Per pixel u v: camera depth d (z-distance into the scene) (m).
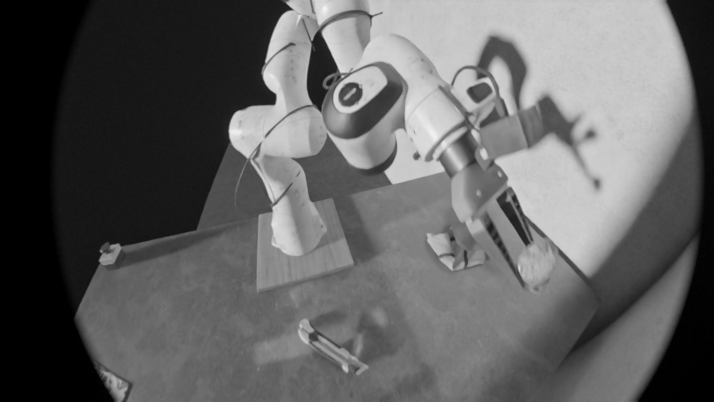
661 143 0.305
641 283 0.362
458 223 0.761
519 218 0.245
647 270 0.348
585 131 0.519
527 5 0.598
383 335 0.463
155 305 0.420
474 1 0.821
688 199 0.245
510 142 0.178
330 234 0.687
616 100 0.407
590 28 0.424
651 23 0.262
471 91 0.240
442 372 0.391
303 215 0.580
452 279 0.584
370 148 0.287
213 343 0.392
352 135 0.257
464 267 0.606
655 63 0.282
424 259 0.641
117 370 0.254
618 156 0.428
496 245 0.210
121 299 0.394
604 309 0.472
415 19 1.288
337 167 2.390
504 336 0.440
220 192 1.966
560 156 0.621
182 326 0.401
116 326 0.332
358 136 0.258
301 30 0.465
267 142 0.440
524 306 0.496
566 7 0.472
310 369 0.390
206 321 0.430
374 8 1.835
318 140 0.458
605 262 0.481
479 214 0.227
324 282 0.570
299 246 0.606
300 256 0.613
